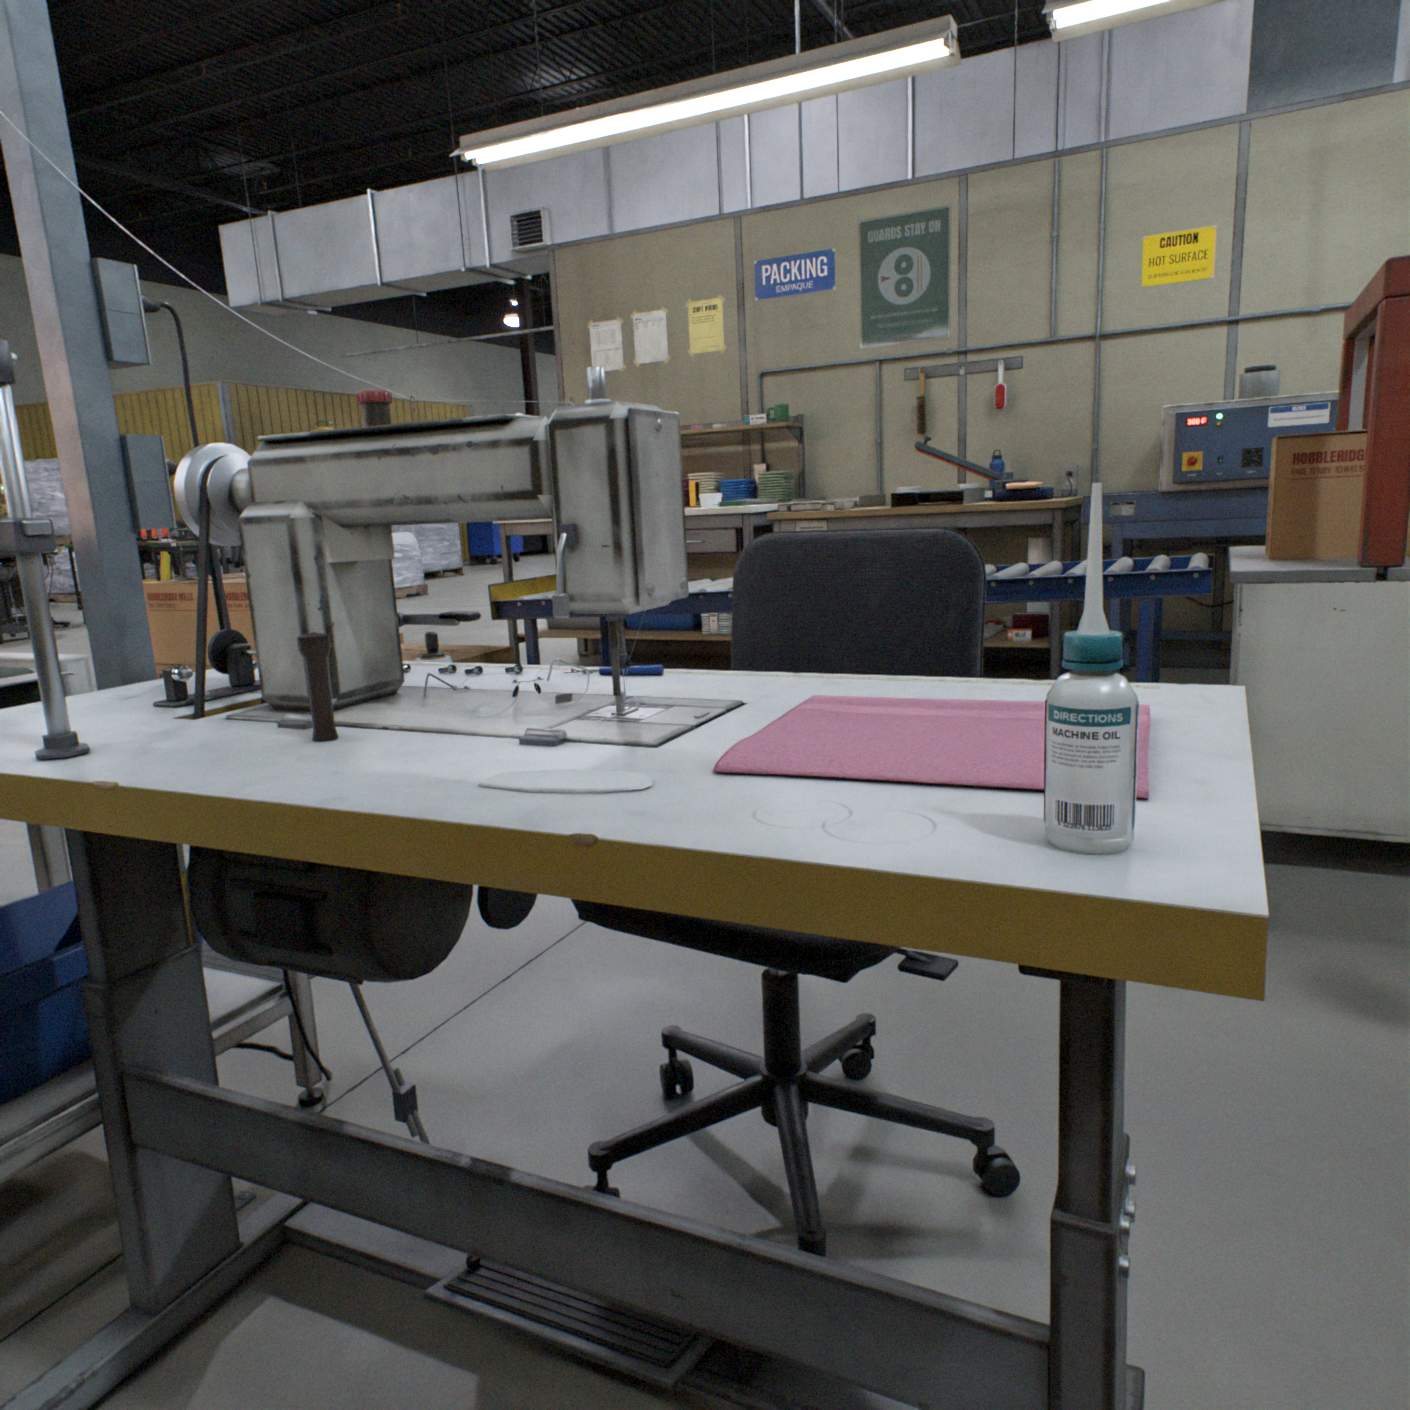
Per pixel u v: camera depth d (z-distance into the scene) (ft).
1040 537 16.865
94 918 3.742
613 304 20.291
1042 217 16.761
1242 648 8.088
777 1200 4.730
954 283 17.515
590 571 2.821
